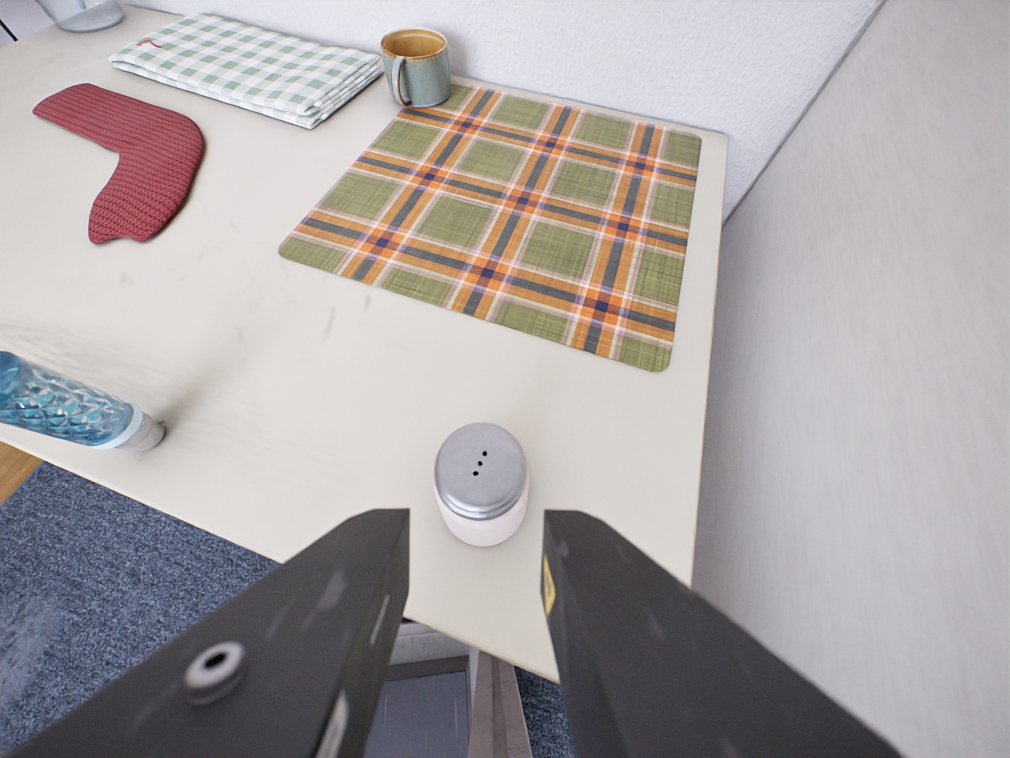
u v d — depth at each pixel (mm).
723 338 425
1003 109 189
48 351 281
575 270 334
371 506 235
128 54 458
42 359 278
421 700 565
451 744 542
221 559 863
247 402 266
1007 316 159
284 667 50
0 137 404
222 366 279
